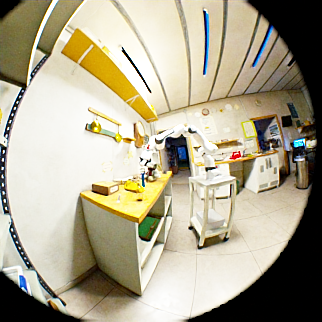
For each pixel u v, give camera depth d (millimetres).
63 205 406
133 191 550
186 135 870
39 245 176
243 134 1420
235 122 1568
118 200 405
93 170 669
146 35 691
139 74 1308
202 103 2138
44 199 322
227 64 815
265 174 692
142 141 1419
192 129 764
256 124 1957
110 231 336
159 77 1445
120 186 685
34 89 318
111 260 305
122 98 1238
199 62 985
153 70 1283
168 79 1473
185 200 1652
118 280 242
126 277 224
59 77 462
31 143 321
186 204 1475
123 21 499
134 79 1481
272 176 562
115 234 317
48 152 403
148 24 541
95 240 400
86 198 461
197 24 407
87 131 677
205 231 493
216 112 1895
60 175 443
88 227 451
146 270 329
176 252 508
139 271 206
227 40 427
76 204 481
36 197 287
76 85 603
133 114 1511
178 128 832
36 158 337
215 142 1875
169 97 2034
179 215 1174
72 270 215
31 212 234
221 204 1066
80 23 413
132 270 223
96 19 421
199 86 1553
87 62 612
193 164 2143
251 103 1231
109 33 633
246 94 1304
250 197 787
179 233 779
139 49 902
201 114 2145
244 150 1287
